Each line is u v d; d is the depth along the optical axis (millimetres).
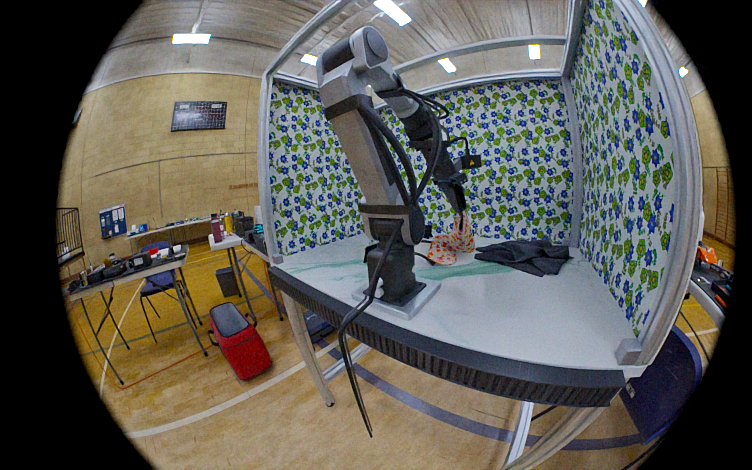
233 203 5376
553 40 285
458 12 4051
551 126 521
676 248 65
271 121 526
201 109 3706
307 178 678
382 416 690
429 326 276
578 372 132
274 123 537
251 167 5748
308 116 639
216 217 1134
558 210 572
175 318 1089
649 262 132
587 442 234
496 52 5794
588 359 140
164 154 3074
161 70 1868
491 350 210
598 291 266
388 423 650
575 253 481
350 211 873
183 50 2208
